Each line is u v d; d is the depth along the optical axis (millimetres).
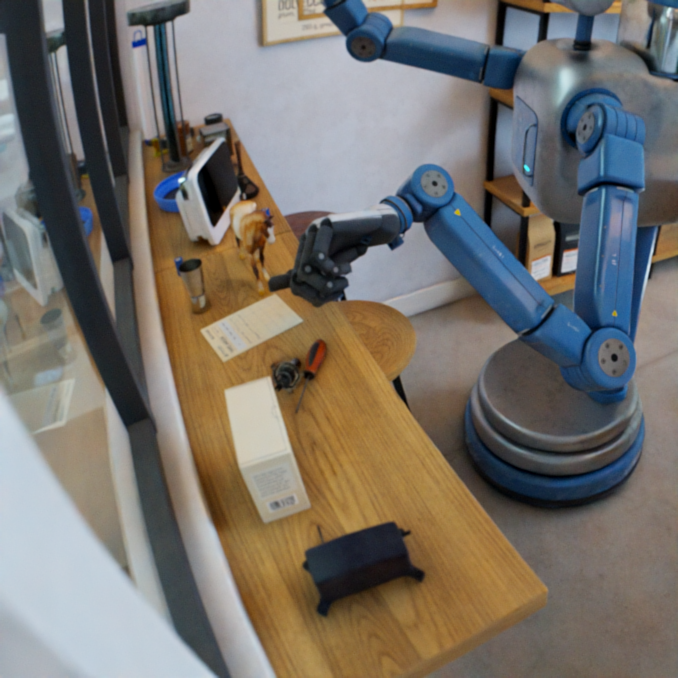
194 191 909
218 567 513
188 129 1271
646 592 1732
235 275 939
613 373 1094
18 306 1324
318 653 502
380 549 556
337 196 2018
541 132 1294
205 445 658
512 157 1493
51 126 363
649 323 2789
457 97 2122
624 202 1161
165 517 507
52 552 131
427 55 1429
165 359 716
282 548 581
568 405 1893
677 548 1873
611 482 1937
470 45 1463
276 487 582
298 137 1783
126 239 827
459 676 1426
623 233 1152
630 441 1954
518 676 1460
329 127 1843
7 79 304
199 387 729
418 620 558
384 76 1873
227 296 892
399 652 526
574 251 2664
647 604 1700
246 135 1645
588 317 1125
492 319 2627
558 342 1048
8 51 291
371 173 2064
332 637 520
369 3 1657
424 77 1980
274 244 1032
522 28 2119
